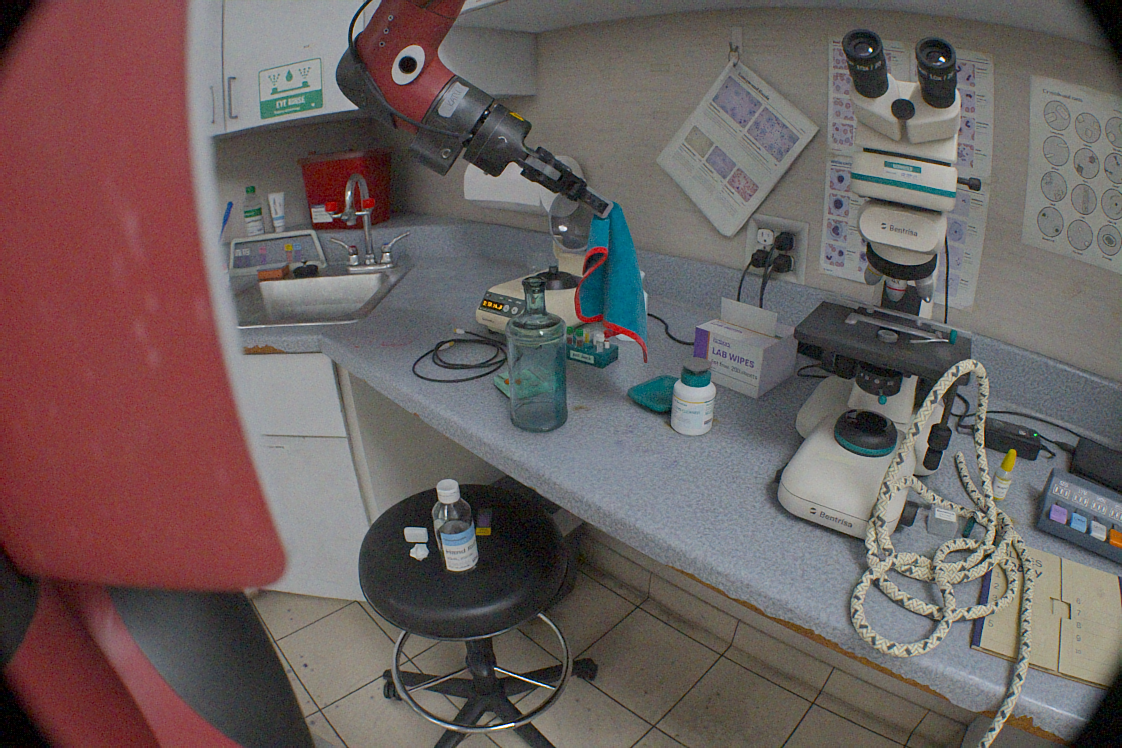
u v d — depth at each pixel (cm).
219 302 8.8
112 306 7.6
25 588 9.1
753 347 77.3
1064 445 58.1
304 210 182.5
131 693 12.9
